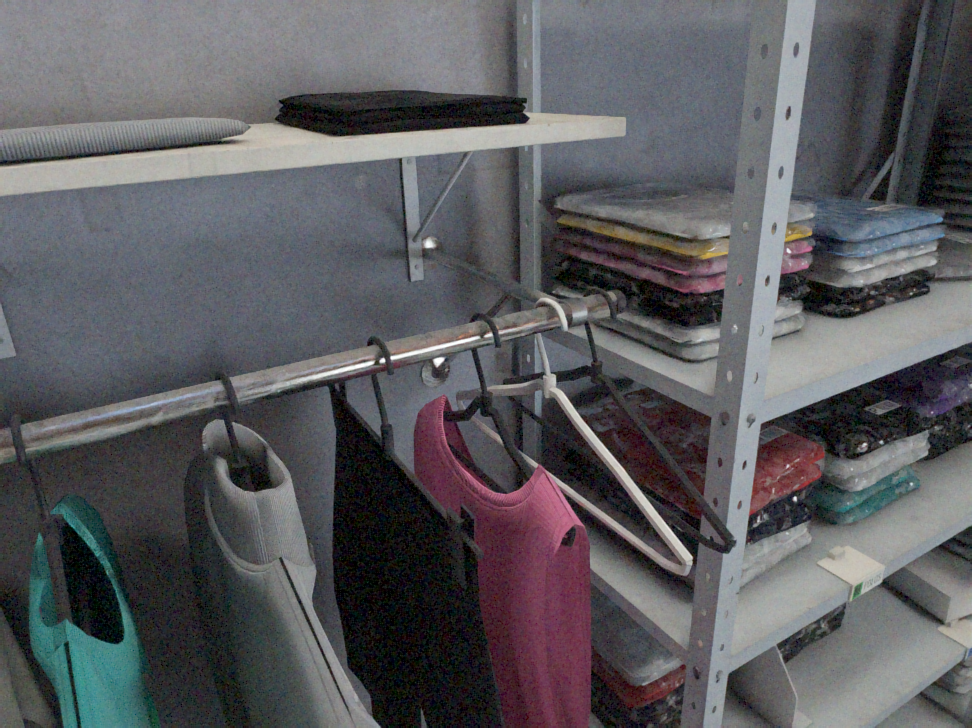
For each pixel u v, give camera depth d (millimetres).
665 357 852
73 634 462
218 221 811
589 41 990
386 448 639
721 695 884
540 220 1001
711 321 825
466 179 958
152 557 897
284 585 511
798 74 607
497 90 940
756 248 655
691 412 1087
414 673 713
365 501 718
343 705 451
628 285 889
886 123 1397
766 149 622
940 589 1448
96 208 745
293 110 724
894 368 854
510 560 680
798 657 1313
